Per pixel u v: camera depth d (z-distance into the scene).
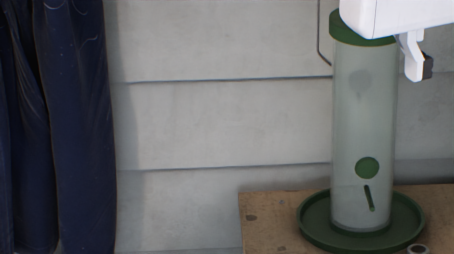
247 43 1.512
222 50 1.513
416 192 1.580
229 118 1.562
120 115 1.548
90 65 1.433
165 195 1.611
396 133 1.592
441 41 1.533
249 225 1.511
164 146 1.570
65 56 1.378
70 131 1.431
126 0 1.476
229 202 1.623
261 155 1.587
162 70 1.517
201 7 1.488
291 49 1.520
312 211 1.529
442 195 1.574
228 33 1.504
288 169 1.611
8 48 1.404
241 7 1.492
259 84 1.547
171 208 1.619
